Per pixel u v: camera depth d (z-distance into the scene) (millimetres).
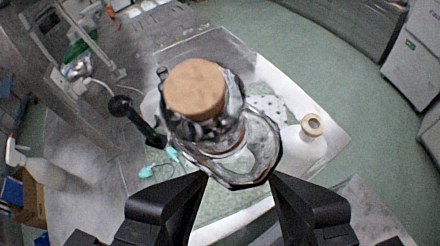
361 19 1477
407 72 1158
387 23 1183
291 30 2131
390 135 1194
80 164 462
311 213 63
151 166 406
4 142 1530
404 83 1251
